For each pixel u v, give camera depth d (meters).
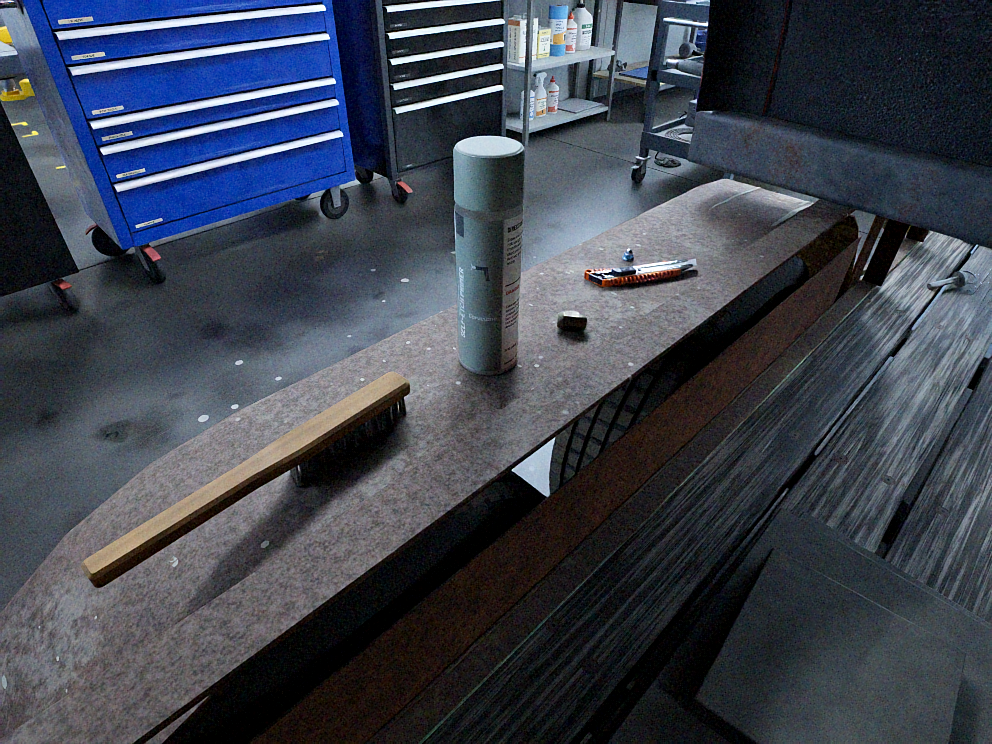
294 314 2.159
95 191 2.062
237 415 0.573
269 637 0.341
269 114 2.295
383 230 2.733
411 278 2.377
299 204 2.972
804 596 0.658
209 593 0.439
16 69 2.505
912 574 0.759
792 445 0.945
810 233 0.785
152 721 0.304
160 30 1.931
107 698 0.313
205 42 2.041
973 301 1.310
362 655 0.512
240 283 2.337
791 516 0.786
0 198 1.819
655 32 3.833
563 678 0.654
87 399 1.775
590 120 4.230
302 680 0.508
